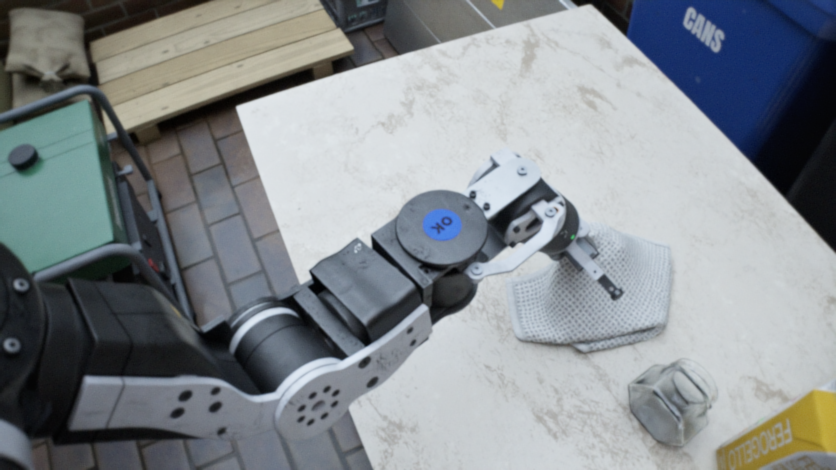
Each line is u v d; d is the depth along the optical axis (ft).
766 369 2.080
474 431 1.985
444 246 1.275
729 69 3.384
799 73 2.964
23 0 6.342
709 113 3.719
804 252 2.368
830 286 2.272
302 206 2.537
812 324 2.178
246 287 5.150
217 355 1.137
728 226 2.449
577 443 1.952
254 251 5.367
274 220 5.557
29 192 4.044
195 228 5.517
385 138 2.754
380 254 1.336
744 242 2.402
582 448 1.942
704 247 2.390
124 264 4.024
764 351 2.121
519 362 2.124
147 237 4.593
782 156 3.886
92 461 4.276
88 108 4.535
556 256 1.788
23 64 5.465
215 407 1.007
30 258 3.715
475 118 2.822
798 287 2.273
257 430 1.112
